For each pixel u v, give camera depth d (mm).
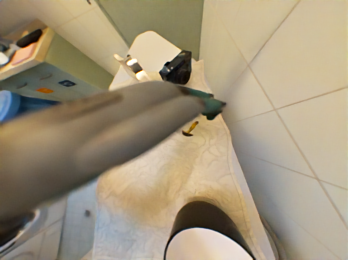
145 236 175
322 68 111
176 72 210
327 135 121
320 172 137
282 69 153
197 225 106
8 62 649
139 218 187
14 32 661
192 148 200
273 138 203
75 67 767
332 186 128
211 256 131
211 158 185
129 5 349
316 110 125
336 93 106
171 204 180
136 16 382
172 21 411
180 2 356
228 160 177
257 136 251
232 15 234
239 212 153
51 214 1062
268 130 211
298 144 157
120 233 187
